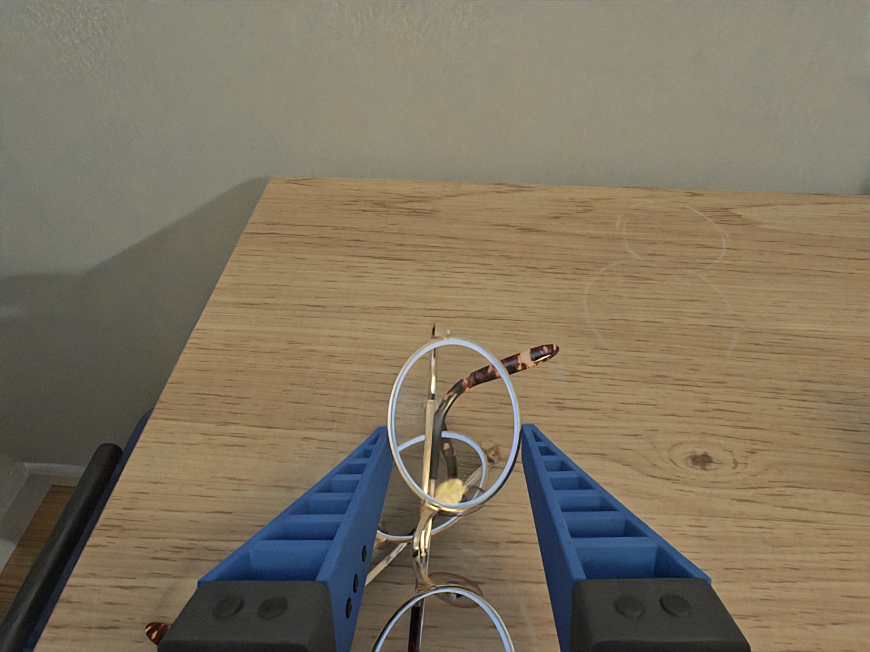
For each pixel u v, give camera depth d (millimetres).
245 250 292
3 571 907
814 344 242
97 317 529
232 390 231
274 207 318
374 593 176
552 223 303
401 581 178
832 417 217
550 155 332
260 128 332
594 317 255
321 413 222
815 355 238
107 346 576
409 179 357
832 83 281
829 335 245
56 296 504
